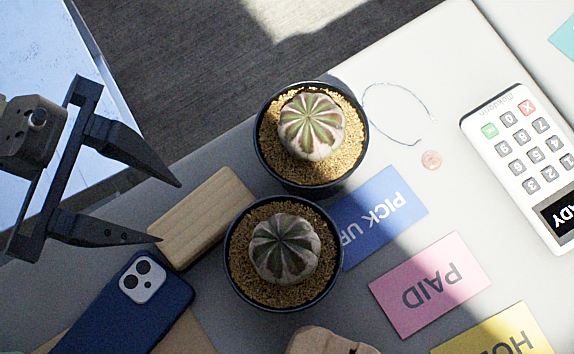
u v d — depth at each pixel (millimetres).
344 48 1758
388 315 860
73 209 974
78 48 987
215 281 879
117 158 769
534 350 846
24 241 702
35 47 990
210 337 862
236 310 869
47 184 942
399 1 1784
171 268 884
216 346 860
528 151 886
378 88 933
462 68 937
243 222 808
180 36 1779
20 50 989
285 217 773
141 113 1732
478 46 943
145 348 851
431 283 868
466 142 912
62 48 988
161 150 1708
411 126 919
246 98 1734
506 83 930
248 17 1786
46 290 882
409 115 923
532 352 845
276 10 1788
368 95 931
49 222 710
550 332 852
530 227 883
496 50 941
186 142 1711
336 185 863
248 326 864
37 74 980
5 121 650
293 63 1752
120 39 1781
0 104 709
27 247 702
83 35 1538
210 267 883
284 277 761
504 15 953
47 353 855
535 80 944
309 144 792
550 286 865
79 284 883
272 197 808
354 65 942
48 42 991
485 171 902
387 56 944
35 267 889
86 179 942
